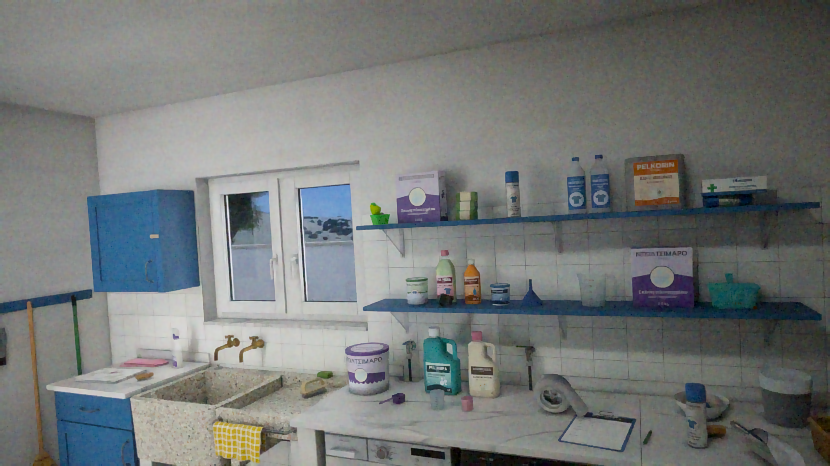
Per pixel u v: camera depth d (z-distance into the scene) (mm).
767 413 2009
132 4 1908
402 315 2839
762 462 1700
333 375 3019
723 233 2235
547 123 2502
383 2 2013
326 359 3041
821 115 2090
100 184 3710
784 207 1912
